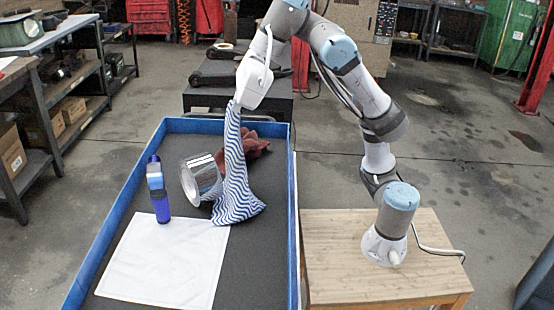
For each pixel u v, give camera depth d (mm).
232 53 1755
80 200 2026
